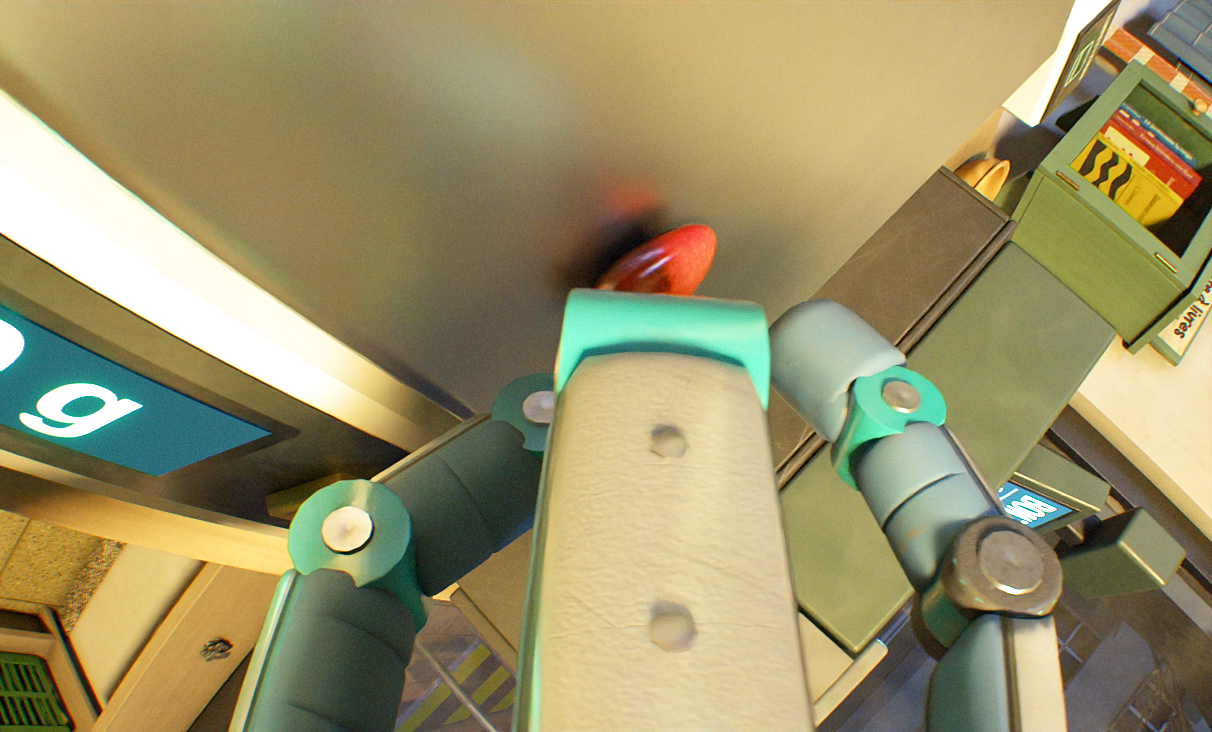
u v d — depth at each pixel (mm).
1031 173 1097
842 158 159
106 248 61
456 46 62
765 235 158
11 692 835
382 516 73
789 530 402
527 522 85
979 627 76
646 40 83
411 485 77
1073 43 301
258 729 53
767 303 191
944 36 151
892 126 168
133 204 60
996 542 83
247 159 51
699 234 118
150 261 67
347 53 53
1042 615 78
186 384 95
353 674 61
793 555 398
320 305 72
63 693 999
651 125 97
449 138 70
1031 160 1276
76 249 58
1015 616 77
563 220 98
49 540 1009
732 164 123
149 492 129
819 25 109
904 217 449
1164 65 1171
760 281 176
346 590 66
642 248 113
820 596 390
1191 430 1107
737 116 113
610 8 74
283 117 52
